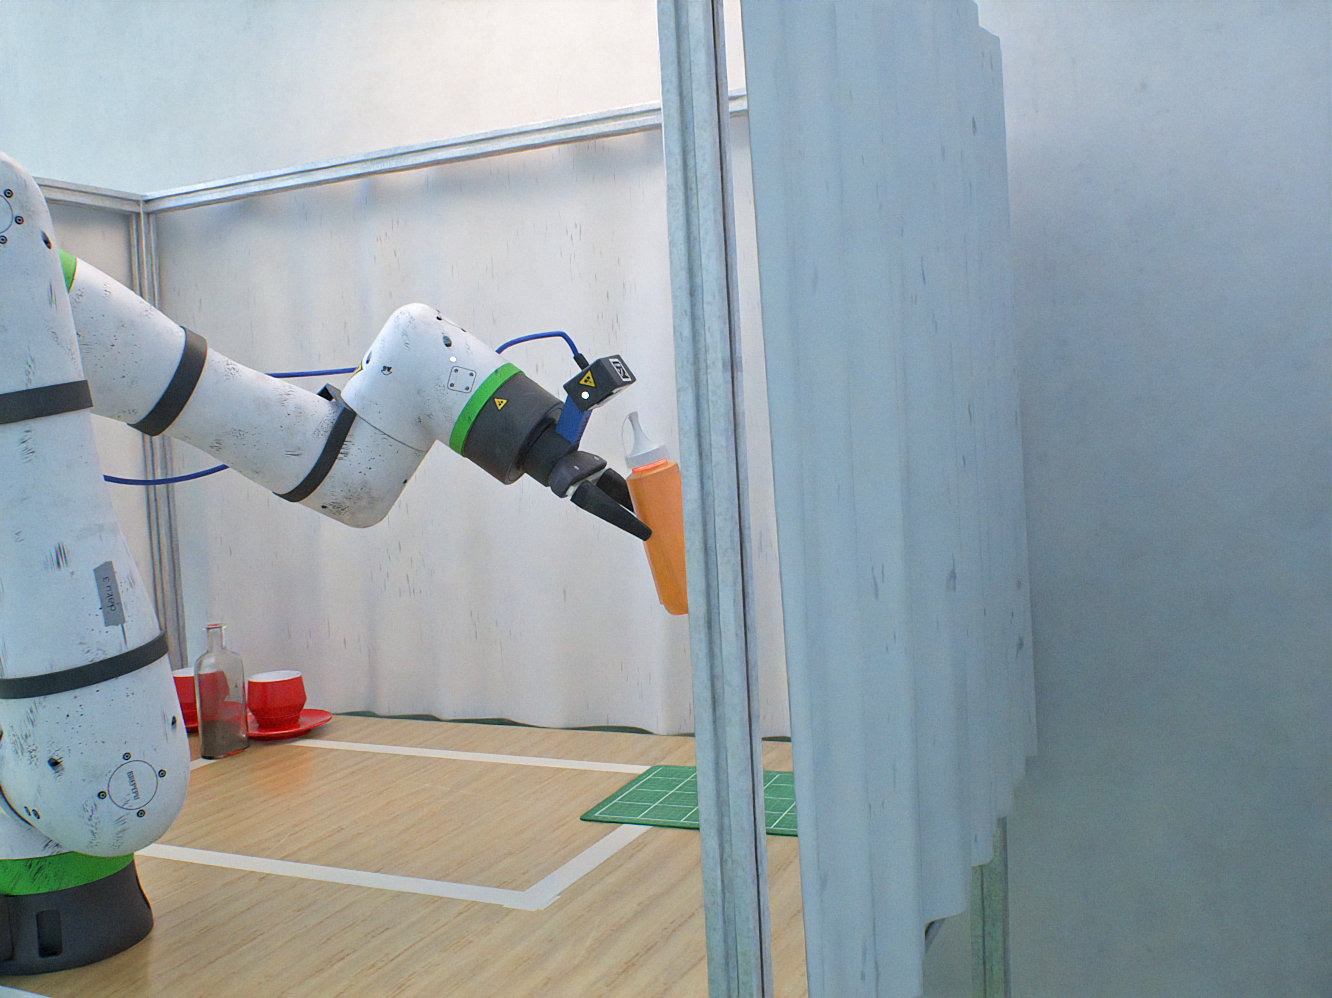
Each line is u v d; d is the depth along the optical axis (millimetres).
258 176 1905
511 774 1567
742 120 1626
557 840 1304
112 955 1050
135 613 911
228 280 2008
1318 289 1472
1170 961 1597
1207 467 1536
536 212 1774
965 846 1072
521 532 1820
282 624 2028
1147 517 1569
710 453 704
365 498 1240
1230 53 1489
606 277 1733
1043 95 1578
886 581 889
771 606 1672
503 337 1812
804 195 793
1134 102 1536
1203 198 1514
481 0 1884
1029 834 1657
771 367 688
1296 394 1490
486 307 1817
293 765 1663
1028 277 1604
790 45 770
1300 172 1469
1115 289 1563
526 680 1830
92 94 2208
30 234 861
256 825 1405
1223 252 1510
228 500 2040
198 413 1133
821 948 715
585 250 1736
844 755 818
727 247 709
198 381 1126
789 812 1346
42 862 1024
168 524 2049
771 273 689
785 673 1673
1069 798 1633
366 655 1974
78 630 875
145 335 1087
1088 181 1565
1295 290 1482
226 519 2045
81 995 974
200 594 2091
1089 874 1630
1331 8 1441
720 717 720
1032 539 1627
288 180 1882
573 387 1192
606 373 1181
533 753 1664
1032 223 1596
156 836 925
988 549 1240
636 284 1714
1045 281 1596
